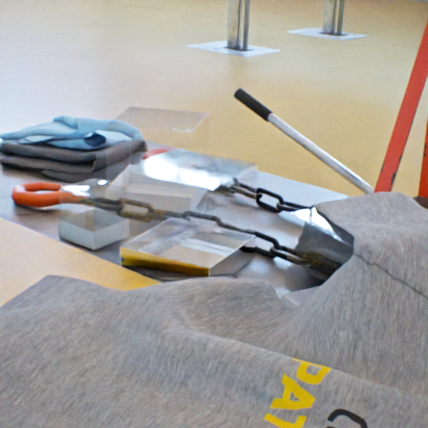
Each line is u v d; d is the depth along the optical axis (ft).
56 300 2.522
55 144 3.990
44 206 3.369
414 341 2.174
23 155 3.942
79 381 2.112
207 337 2.128
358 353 2.151
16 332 2.206
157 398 2.054
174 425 1.950
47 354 2.180
